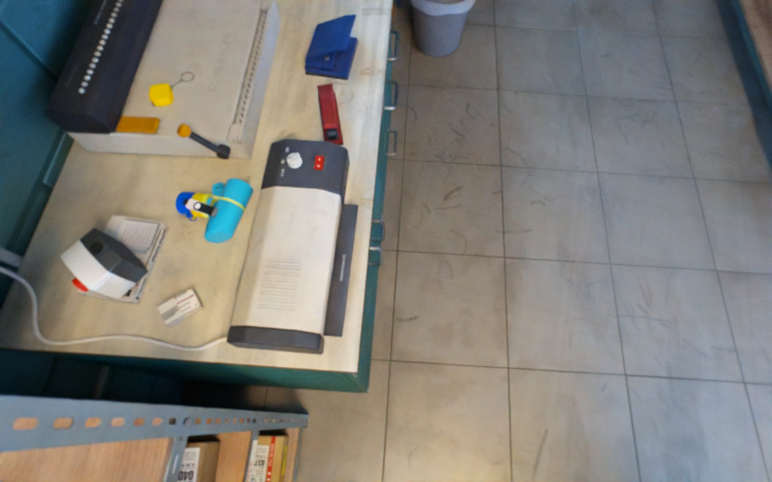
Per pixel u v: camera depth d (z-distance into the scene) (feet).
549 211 5.558
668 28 6.878
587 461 4.429
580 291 5.145
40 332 2.355
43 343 2.333
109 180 2.734
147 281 2.471
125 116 2.611
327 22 3.050
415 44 6.632
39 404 1.068
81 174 2.748
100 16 2.709
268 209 2.413
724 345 4.914
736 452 4.482
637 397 4.680
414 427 4.538
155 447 1.731
